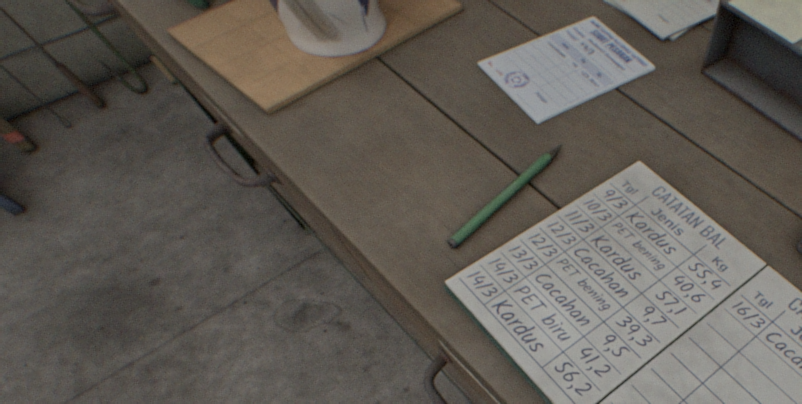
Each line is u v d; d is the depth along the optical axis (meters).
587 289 0.303
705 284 0.309
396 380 1.188
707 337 0.292
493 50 0.413
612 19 0.441
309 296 1.279
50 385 1.139
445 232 0.326
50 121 1.503
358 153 0.353
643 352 0.286
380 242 0.319
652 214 0.332
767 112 0.390
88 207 1.368
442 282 0.308
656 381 0.278
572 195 0.346
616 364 0.281
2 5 1.336
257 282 1.289
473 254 0.319
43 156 1.441
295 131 0.359
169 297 1.256
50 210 1.357
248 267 1.308
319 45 0.383
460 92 0.387
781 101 0.396
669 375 0.280
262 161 0.520
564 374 0.277
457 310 0.300
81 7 0.619
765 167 0.368
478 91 0.389
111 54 1.557
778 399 0.277
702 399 0.274
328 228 0.465
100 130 1.497
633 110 0.388
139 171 1.434
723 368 0.284
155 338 1.204
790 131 0.382
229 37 0.395
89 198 1.382
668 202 0.338
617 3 0.445
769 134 0.384
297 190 0.358
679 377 0.280
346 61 0.390
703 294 0.306
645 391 0.275
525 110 0.379
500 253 0.312
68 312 1.223
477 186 0.345
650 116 0.386
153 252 1.314
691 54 0.424
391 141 0.360
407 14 0.421
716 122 0.387
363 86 0.385
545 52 0.411
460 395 1.179
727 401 0.275
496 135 0.368
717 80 0.405
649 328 0.293
